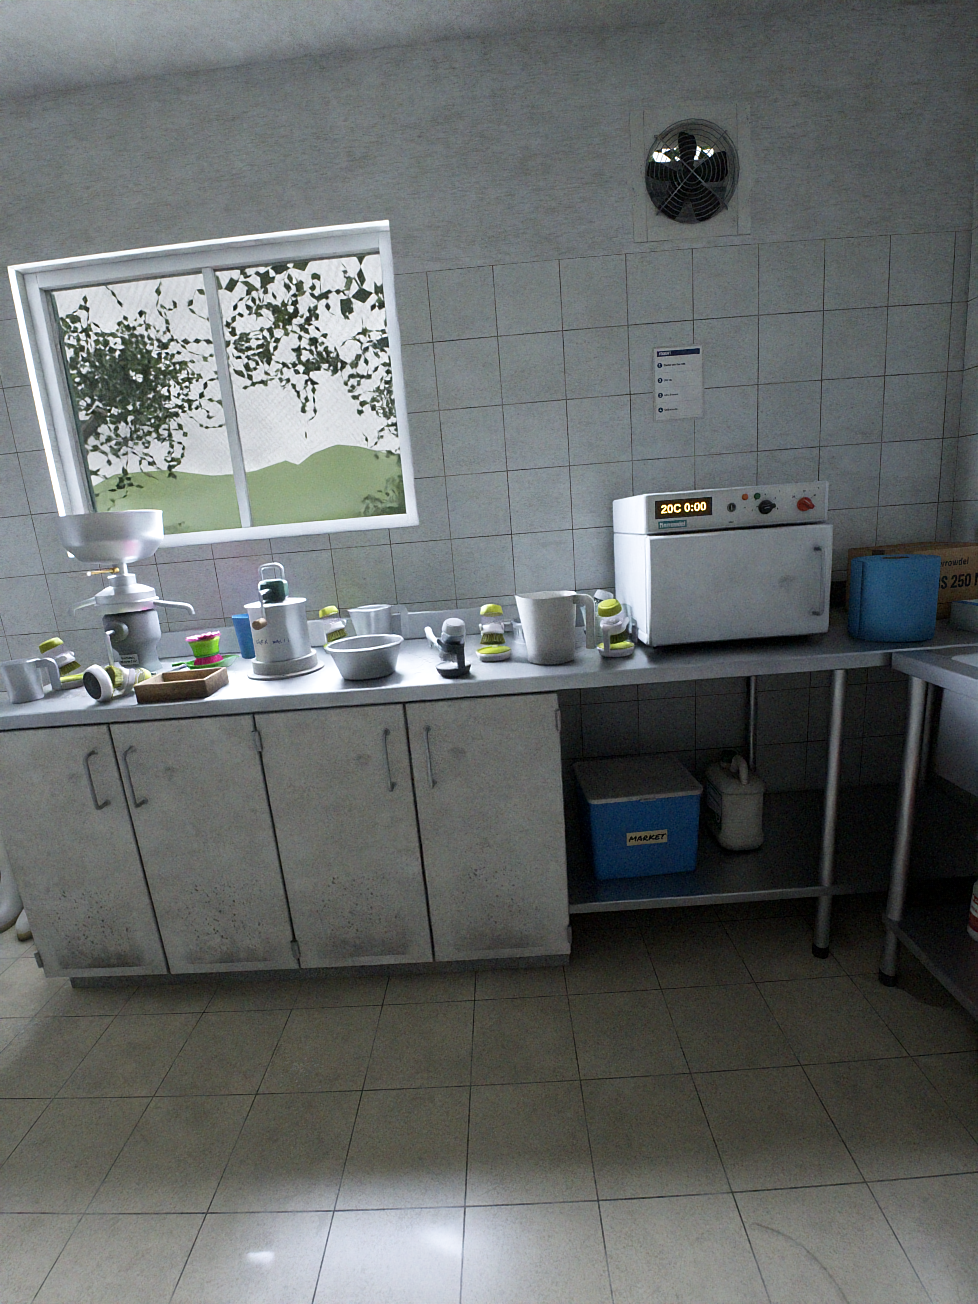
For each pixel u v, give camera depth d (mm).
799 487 1423
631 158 1658
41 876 1523
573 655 1504
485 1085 1308
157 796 1464
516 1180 1105
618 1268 954
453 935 1543
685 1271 941
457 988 1600
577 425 1833
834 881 1555
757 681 1931
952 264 1710
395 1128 1225
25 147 1671
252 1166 1165
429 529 1912
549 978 1609
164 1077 1383
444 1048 1413
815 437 1830
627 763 1797
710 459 1850
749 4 1541
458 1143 1184
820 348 1771
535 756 1425
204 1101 1315
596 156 1663
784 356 1778
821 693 2019
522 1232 1018
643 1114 1212
